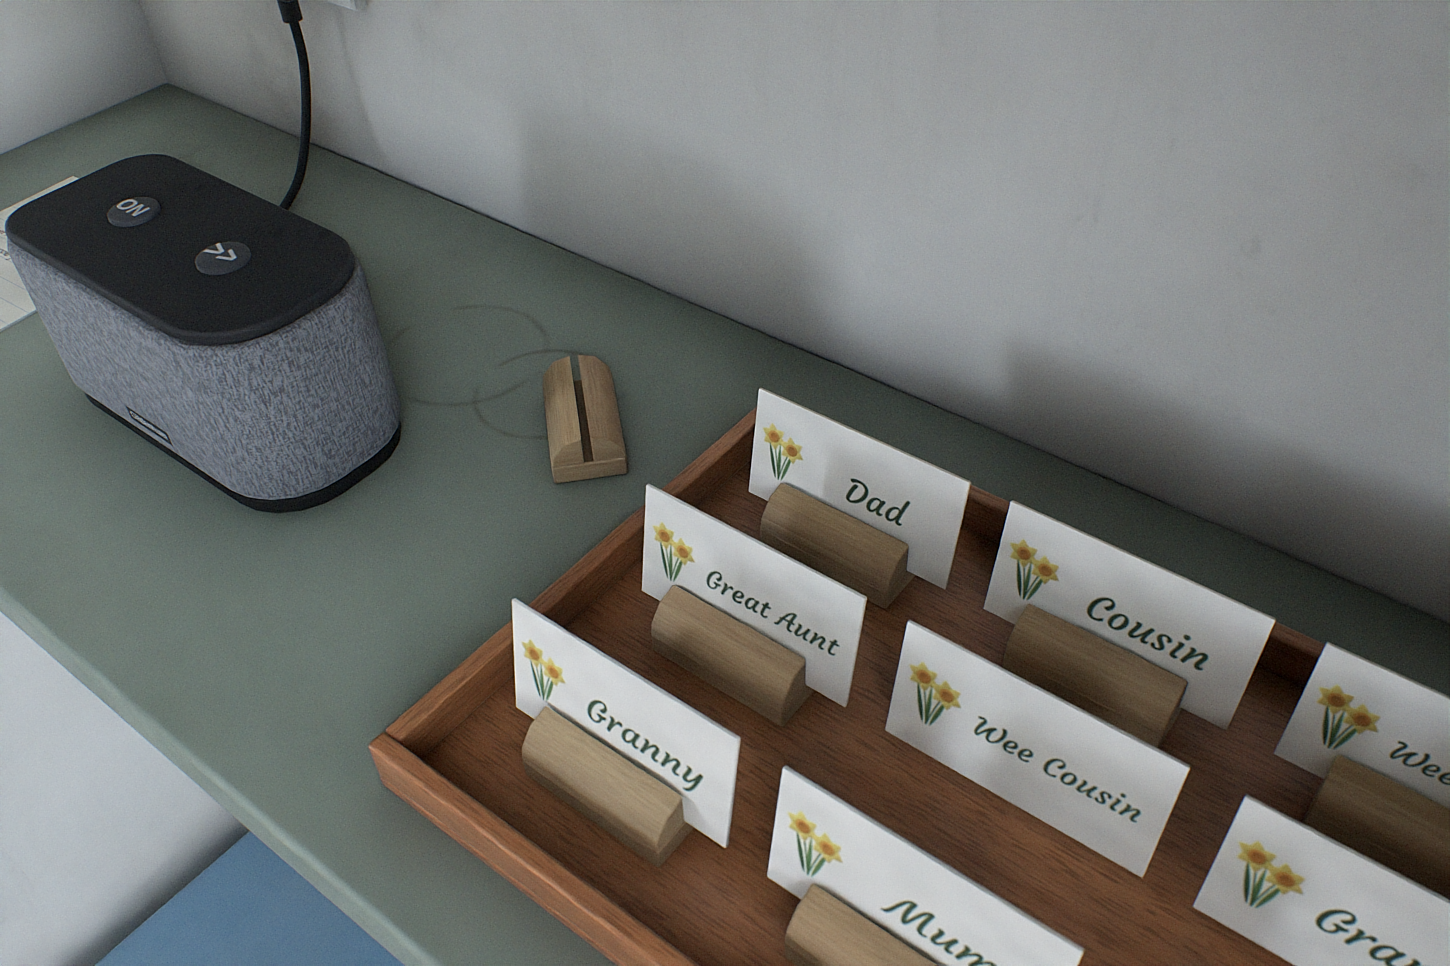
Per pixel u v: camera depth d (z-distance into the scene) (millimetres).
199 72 751
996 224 448
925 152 450
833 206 493
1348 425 406
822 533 432
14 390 546
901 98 443
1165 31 370
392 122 652
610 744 366
